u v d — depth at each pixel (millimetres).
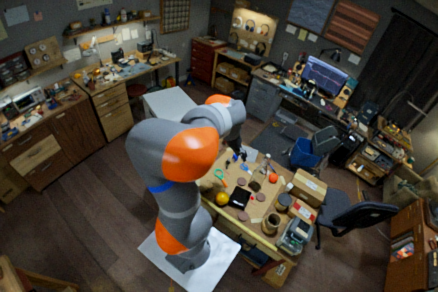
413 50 1769
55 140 1472
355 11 1865
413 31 1618
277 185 1301
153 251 951
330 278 1769
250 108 3109
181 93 1715
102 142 2044
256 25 2691
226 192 1180
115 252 1492
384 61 2045
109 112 1921
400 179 2410
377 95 2372
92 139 1890
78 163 1916
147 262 1522
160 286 1426
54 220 1468
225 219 1093
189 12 2533
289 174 1389
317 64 2413
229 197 1163
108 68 1929
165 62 2237
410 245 1721
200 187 1162
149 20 2147
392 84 2166
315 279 1739
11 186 1349
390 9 1657
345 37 2137
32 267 1142
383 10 1711
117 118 2069
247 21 2656
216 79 3416
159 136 369
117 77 1833
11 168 1296
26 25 998
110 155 2111
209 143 411
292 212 1127
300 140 2498
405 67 1931
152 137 369
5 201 1318
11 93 1186
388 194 2388
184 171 383
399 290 1434
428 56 1668
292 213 1133
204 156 394
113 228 1618
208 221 724
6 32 874
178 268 811
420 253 1465
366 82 2323
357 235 2167
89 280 1276
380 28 1864
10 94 1181
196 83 3525
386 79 2158
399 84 2087
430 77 1791
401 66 1973
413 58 1802
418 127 2277
